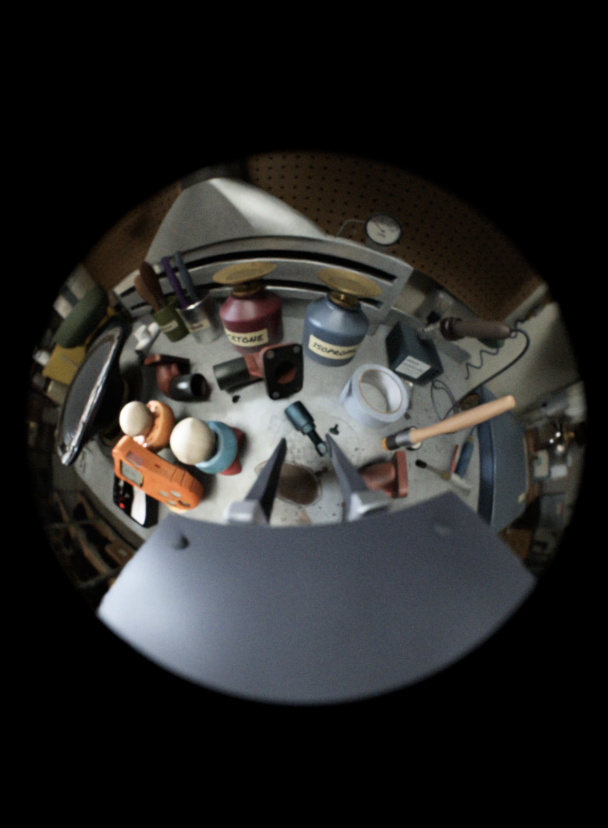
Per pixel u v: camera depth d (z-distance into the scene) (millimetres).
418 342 242
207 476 210
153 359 165
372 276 178
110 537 513
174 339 263
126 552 509
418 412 280
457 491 240
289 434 241
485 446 291
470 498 238
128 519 154
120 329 126
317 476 227
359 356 301
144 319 263
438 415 281
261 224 98
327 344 224
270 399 254
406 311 316
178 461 209
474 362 356
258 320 198
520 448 292
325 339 216
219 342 280
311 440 221
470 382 460
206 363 263
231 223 86
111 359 103
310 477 226
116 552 414
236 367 209
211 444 129
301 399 259
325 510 215
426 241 99
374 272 190
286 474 224
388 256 132
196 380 222
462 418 98
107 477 165
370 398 274
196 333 241
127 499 141
